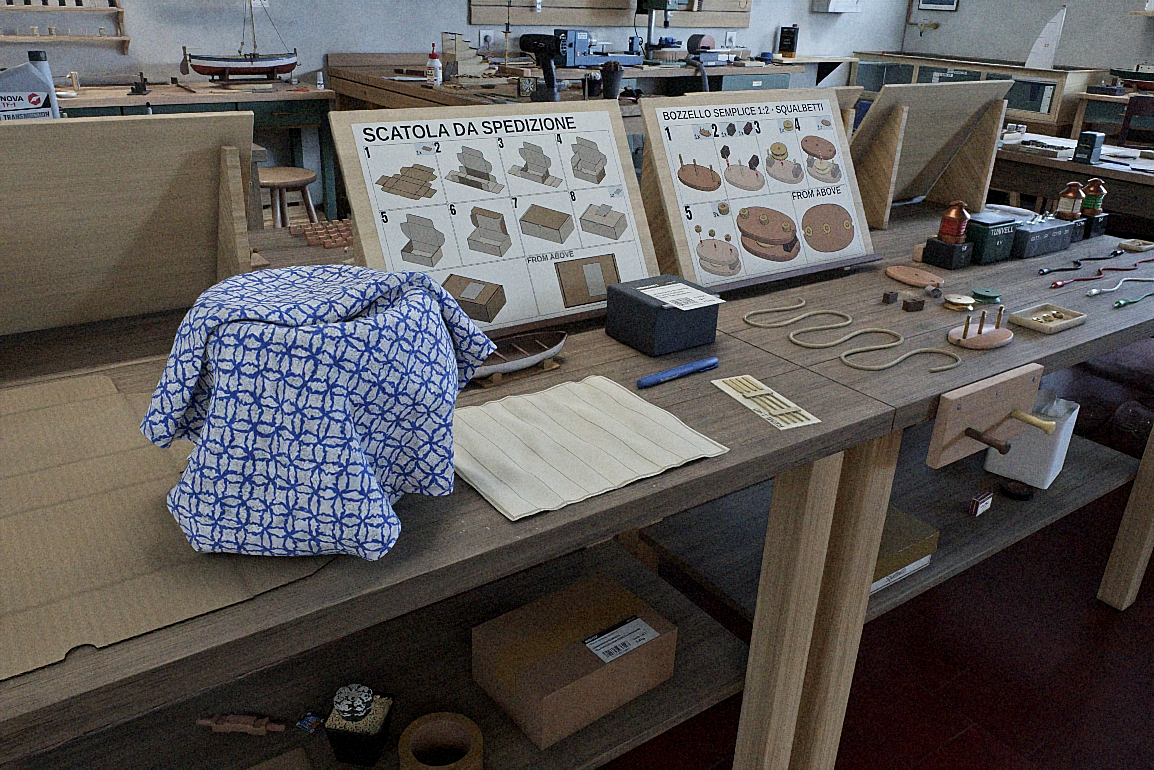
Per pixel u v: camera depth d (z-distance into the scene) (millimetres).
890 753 1653
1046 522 1780
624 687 1258
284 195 3832
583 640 1257
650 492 907
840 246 1647
